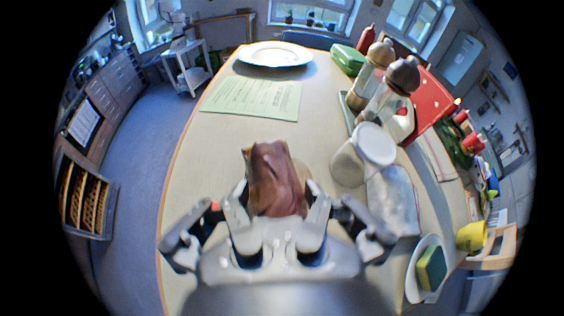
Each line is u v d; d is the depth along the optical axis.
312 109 0.279
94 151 0.492
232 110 0.250
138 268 0.418
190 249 0.053
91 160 0.443
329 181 0.209
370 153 0.137
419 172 0.248
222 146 0.212
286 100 0.280
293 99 0.285
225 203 0.092
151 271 0.461
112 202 0.523
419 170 0.251
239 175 0.195
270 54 0.391
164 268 0.107
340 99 0.297
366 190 0.210
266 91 0.288
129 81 0.876
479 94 0.759
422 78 0.181
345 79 0.375
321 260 0.052
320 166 0.219
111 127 0.762
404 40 1.273
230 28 1.163
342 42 0.484
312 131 0.251
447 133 0.298
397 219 0.182
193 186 0.175
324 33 1.328
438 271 0.105
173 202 0.158
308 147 0.233
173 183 0.170
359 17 1.035
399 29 1.121
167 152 0.927
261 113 0.254
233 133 0.227
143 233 0.583
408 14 0.811
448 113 0.297
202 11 0.812
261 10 1.006
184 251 0.051
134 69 0.879
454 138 0.284
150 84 1.385
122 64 0.597
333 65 0.418
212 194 0.175
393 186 0.210
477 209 0.228
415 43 1.226
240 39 1.344
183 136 0.211
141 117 1.054
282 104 0.273
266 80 0.311
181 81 1.132
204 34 1.136
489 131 0.662
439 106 0.160
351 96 0.276
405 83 0.134
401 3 0.694
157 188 0.776
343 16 1.184
